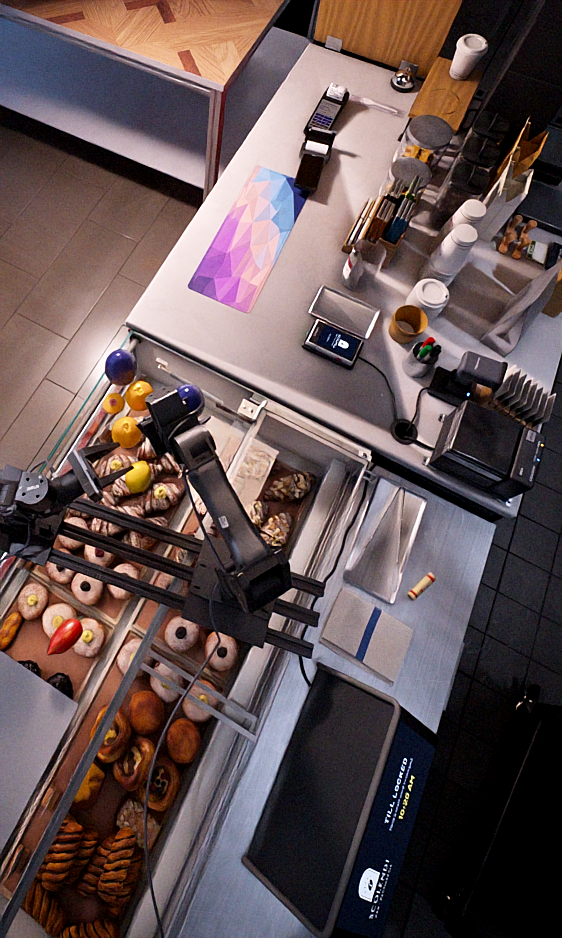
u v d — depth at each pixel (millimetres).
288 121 2107
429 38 2040
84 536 1432
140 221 2998
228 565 1227
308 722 1321
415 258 1836
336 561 1497
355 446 1566
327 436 1565
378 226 1706
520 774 1783
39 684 1313
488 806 1910
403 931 1778
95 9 2383
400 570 1488
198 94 3075
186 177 2820
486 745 1985
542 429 2483
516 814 1746
